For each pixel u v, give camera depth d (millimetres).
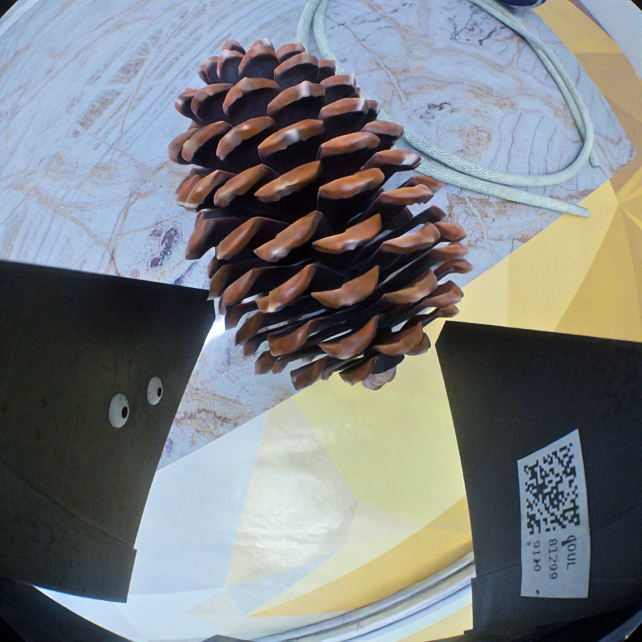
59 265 133
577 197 150
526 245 151
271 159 73
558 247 152
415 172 143
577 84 147
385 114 134
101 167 132
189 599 149
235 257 97
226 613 152
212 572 149
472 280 147
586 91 148
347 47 137
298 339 72
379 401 149
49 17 112
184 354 79
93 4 118
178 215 137
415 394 150
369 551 154
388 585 157
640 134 156
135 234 136
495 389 64
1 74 113
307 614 155
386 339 87
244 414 143
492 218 147
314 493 150
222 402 142
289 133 63
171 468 144
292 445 148
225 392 142
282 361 102
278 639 148
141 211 135
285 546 151
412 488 153
